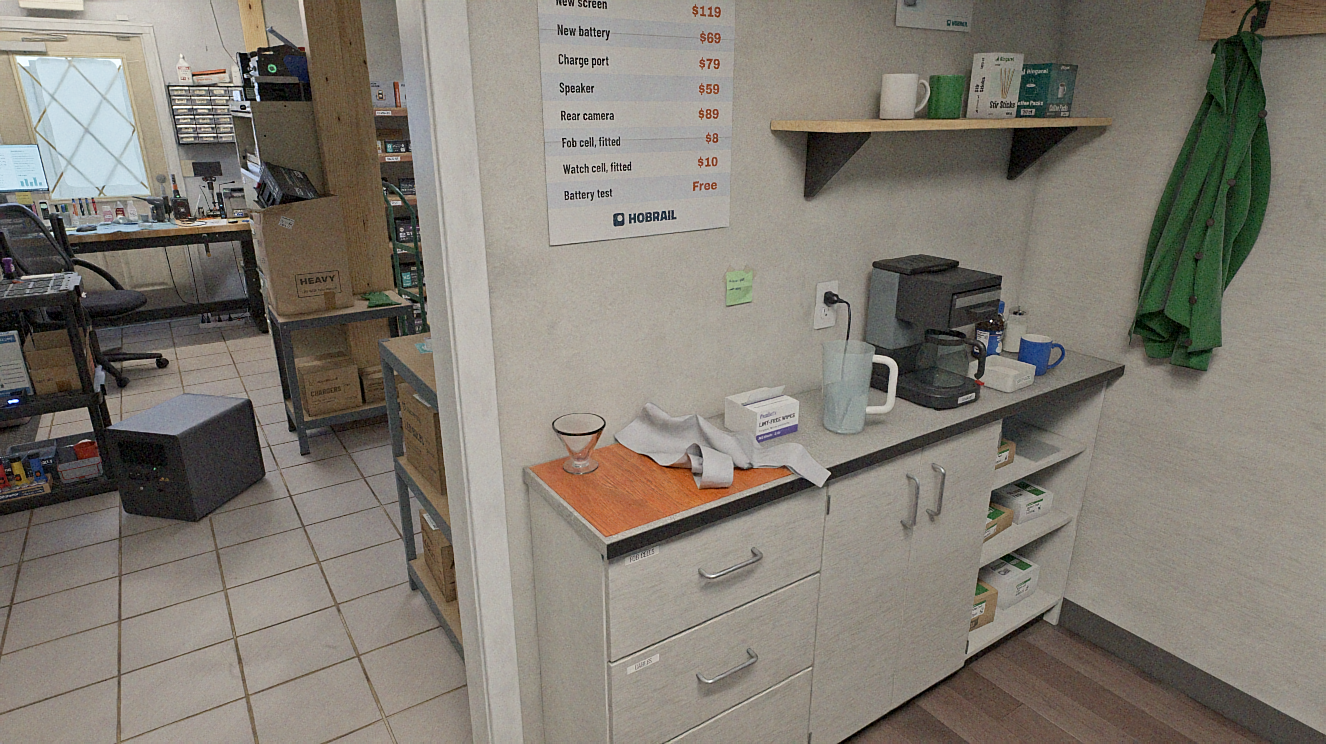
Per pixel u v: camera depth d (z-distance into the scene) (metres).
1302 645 1.926
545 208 1.425
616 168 1.482
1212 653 2.109
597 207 1.482
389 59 6.239
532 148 1.380
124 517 3.115
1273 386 1.877
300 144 3.737
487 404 1.452
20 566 2.789
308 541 2.947
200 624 2.478
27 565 2.793
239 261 6.033
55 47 5.115
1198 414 2.028
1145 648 2.260
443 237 1.333
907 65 1.846
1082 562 2.379
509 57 1.312
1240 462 1.967
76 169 5.351
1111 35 2.036
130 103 5.405
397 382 3.893
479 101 1.304
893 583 1.838
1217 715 2.114
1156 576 2.197
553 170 1.411
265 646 2.377
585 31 1.372
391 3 6.135
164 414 3.143
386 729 2.063
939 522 1.878
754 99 1.622
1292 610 1.930
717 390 1.792
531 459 1.559
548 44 1.341
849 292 1.952
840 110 1.766
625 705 1.438
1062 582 2.423
